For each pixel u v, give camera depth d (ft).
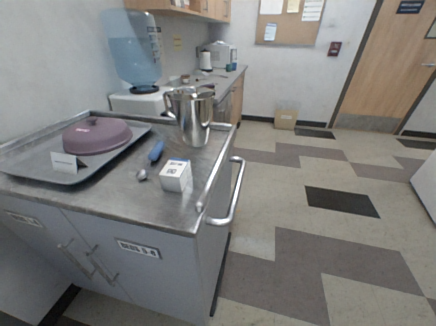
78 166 1.919
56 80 2.785
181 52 6.459
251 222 5.122
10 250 2.546
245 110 10.778
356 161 7.611
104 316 3.407
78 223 1.702
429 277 4.002
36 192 1.622
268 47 8.734
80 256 2.271
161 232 1.427
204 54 7.041
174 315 2.903
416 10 6.935
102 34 3.411
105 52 3.528
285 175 6.824
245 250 4.462
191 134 2.121
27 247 2.742
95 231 1.716
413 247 4.562
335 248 4.523
